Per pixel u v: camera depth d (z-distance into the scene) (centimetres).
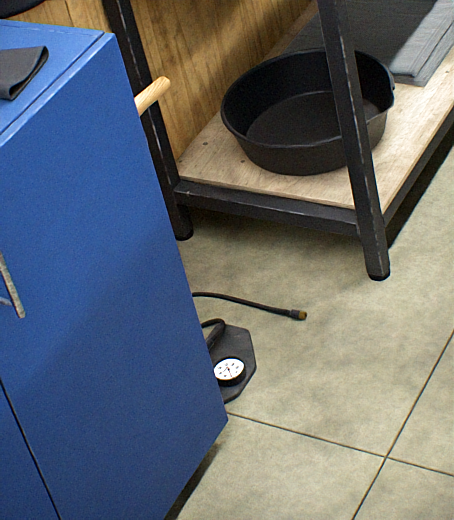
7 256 175.2
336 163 273.4
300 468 232.9
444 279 264.8
